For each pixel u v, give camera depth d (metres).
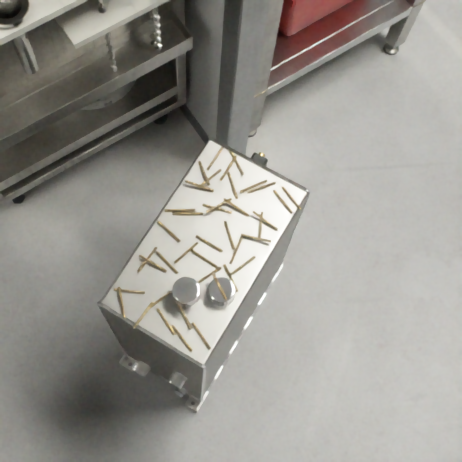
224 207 1.117
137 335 1.140
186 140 1.707
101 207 1.650
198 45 1.367
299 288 1.581
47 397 1.504
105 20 1.073
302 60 1.548
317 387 1.507
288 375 1.516
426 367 1.519
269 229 1.104
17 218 1.642
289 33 1.553
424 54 1.784
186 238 1.100
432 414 1.486
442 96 1.743
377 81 1.758
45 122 1.194
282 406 1.494
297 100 1.742
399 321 1.554
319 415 1.487
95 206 1.651
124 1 1.085
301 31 1.573
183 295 1.027
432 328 1.548
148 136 1.712
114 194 1.661
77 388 1.510
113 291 1.072
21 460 1.462
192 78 1.515
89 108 1.505
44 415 1.492
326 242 1.617
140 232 1.628
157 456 1.462
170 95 1.523
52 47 1.152
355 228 1.628
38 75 1.195
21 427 1.484
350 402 1.496
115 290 1.069
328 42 1.563
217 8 1.182
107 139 1.539
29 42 1.037
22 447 1.470
